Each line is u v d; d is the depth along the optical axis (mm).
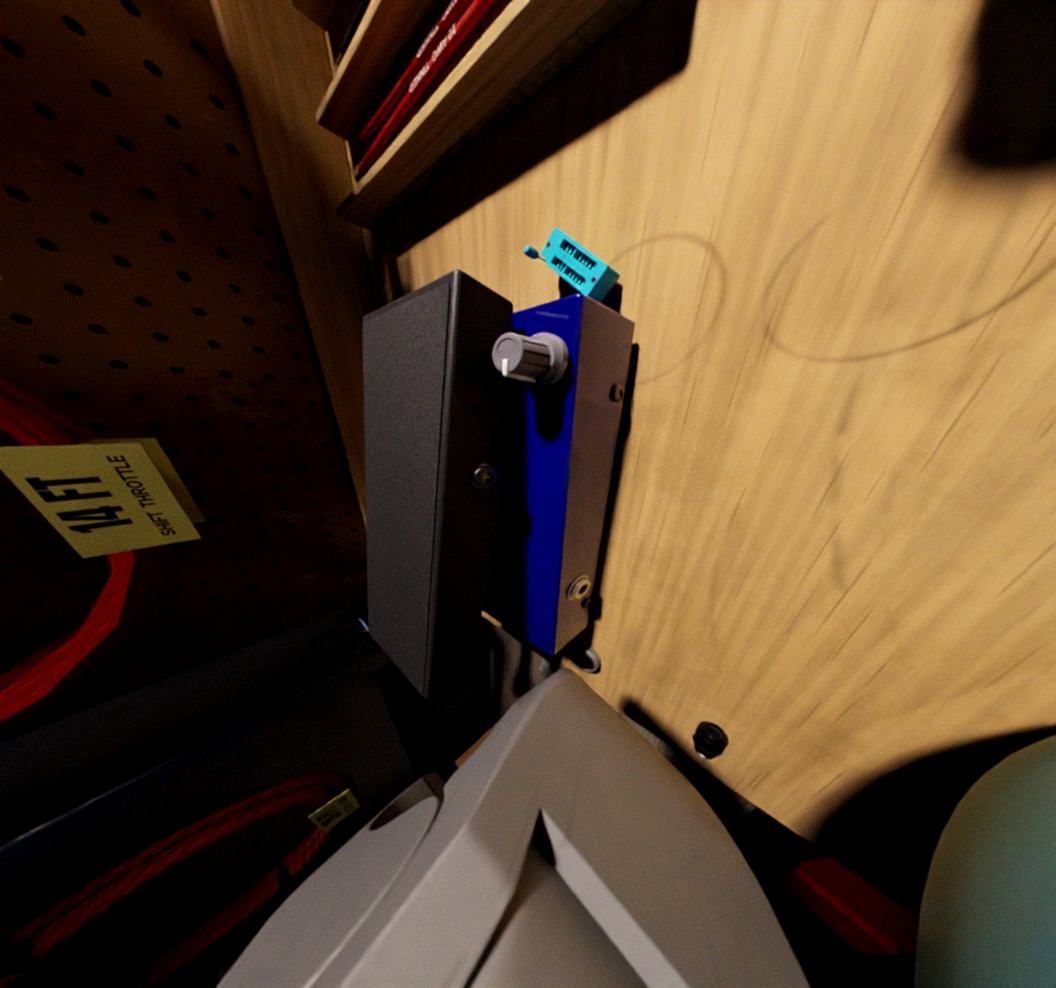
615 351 129
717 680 179
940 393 91
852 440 107
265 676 357
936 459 96
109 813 258
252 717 318
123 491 153
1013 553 93
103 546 156
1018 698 103
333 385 274
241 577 285
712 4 93
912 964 980
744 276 110
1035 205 72
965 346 85
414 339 115
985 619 101
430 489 124
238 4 174
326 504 315
